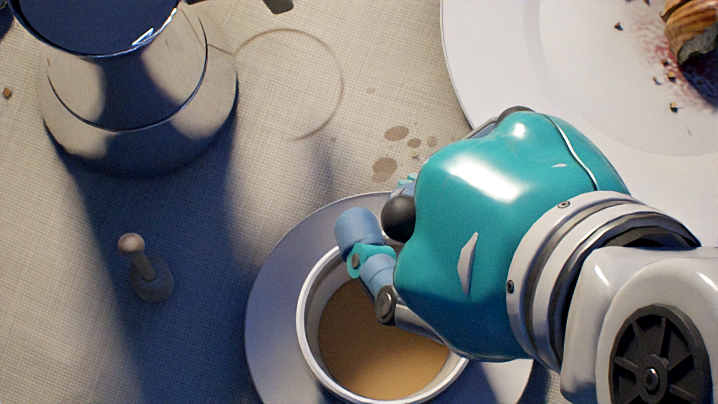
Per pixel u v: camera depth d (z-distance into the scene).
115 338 0.955
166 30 0.827
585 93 0.977
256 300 0.943
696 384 0.483
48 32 0.809
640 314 0.504
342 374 0.932
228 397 0.949
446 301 0.596
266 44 0.990
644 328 0.504
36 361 0.952
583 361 0.537
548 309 0.554
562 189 0.581
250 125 0.980
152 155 0.948
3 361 0.952
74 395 0.948
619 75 0.980
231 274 0.963
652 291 0.504
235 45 0.990
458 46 0.969
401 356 0.934
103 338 0.955
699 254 0.558
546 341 0.558
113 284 0.961
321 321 0.937
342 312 0.938
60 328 0.956
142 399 0.948
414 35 0.991
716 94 0.978
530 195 0.580
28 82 0.984
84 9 0.814
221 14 0.993
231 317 0.958
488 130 0.628
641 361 0.502
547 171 0.588
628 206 0.563
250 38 0.989
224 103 0.964
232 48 0.989
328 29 0.992
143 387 0.950
